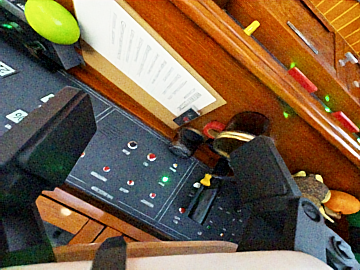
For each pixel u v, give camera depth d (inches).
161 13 7.22
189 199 16.74
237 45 6.25
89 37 10.95
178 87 10.80
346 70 16.79
